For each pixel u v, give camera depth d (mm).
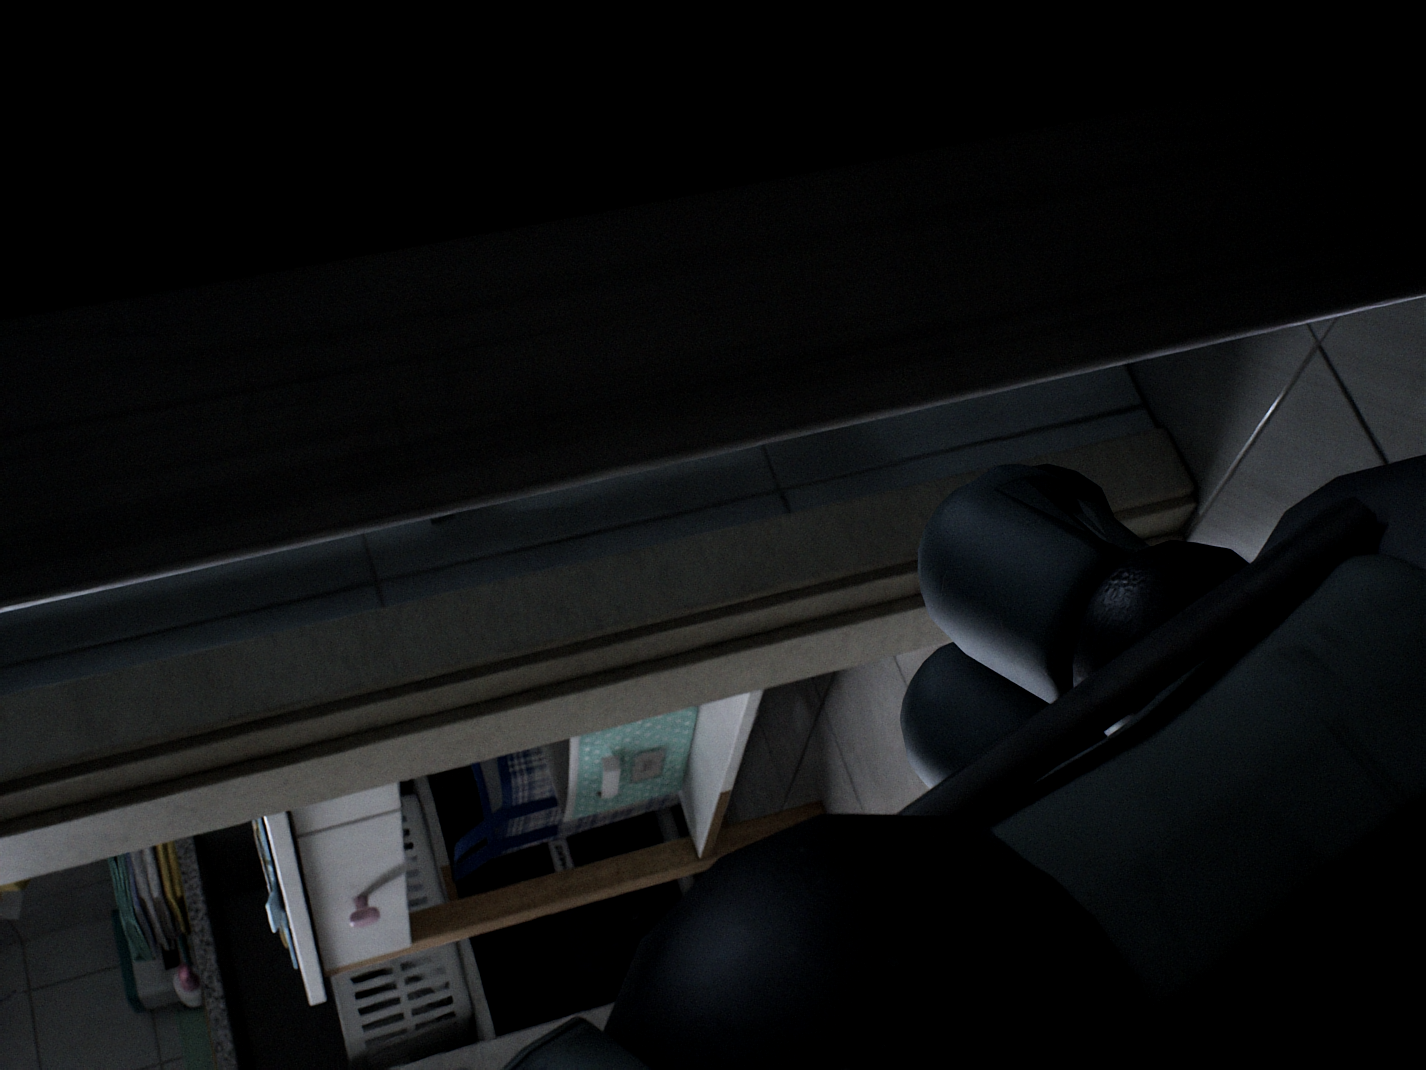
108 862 3445
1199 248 483
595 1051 67
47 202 389
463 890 3754
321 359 423
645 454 461
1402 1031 74
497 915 2516
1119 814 72
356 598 1345
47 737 1261
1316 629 77
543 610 1342
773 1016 65
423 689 1316
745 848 74
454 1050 3081
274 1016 3602
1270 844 72
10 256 392
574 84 411
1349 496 86
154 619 1322
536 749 2768
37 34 373
